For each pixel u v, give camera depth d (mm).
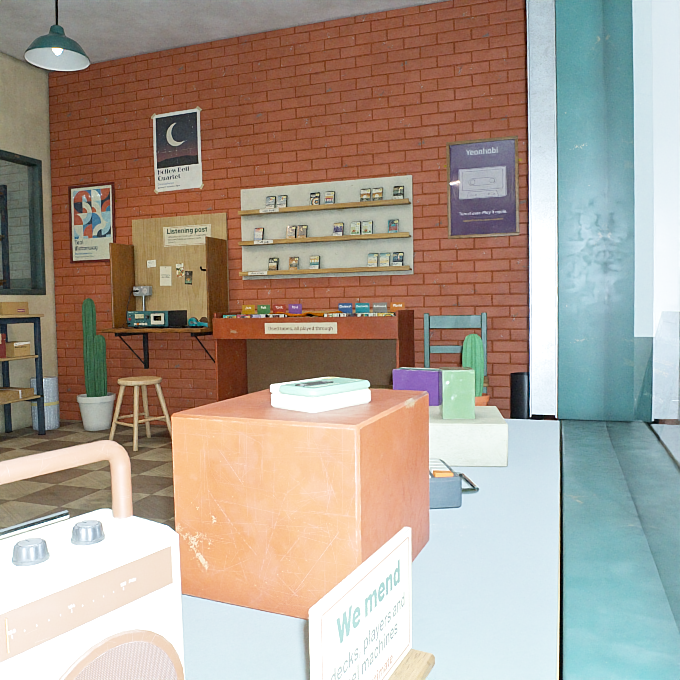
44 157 5143
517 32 3953
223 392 4366
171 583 481
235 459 772
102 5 4037
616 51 1885
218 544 790
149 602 465
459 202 4126
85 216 5108
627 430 1809
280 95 4499
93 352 4819
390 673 608
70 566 418
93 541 455
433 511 1140
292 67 4458
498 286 4082
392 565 610
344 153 4369
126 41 4610
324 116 4403
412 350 4221
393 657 615
